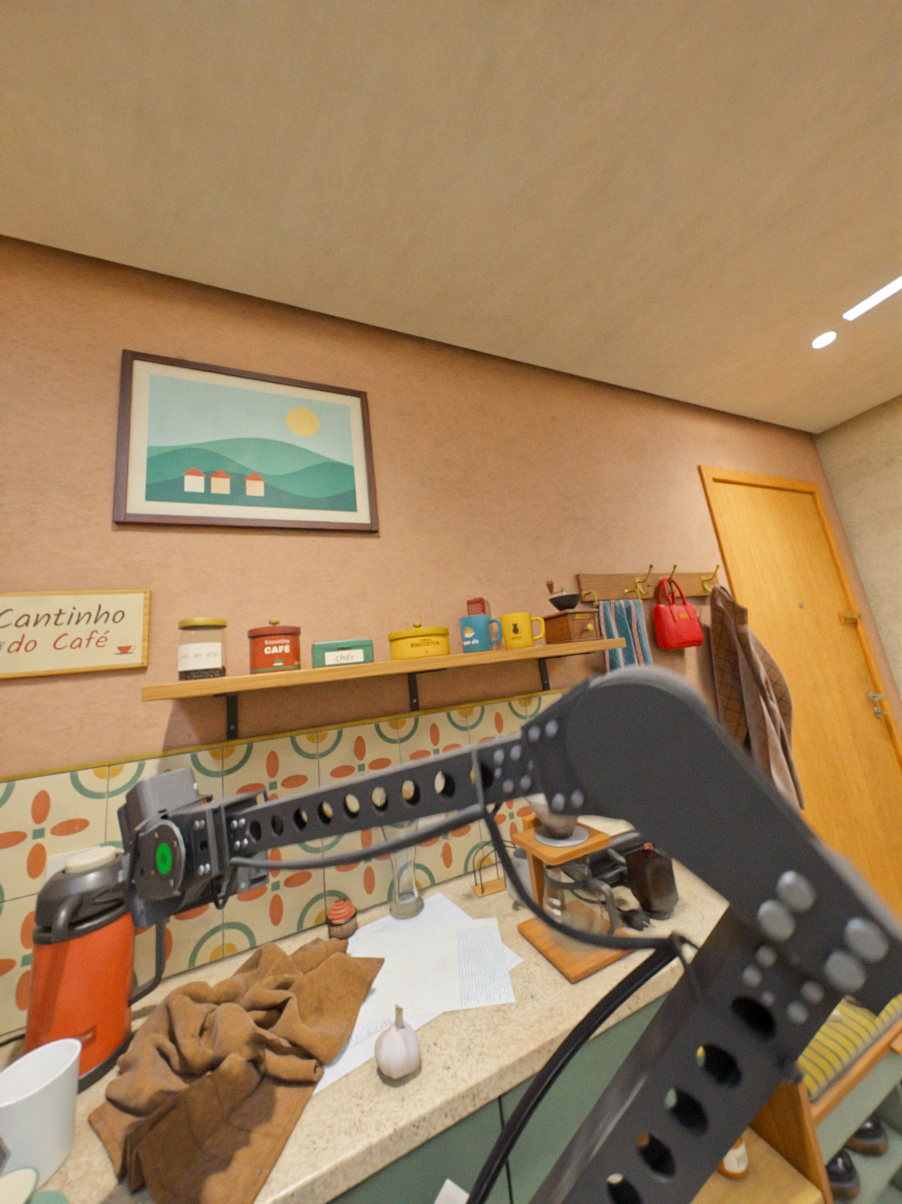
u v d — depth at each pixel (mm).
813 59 786
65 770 764
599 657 1346
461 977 669
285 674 733
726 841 157
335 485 1108
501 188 938
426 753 1038
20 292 931
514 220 1008
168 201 889
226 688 692
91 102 732
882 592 2099
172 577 916
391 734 1015
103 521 890
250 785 874
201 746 855
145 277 1051
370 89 756
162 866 337
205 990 613
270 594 990
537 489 1413
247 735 902
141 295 1036
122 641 842
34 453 870
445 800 246
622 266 1162
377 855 252
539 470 1438
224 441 1019
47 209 878
